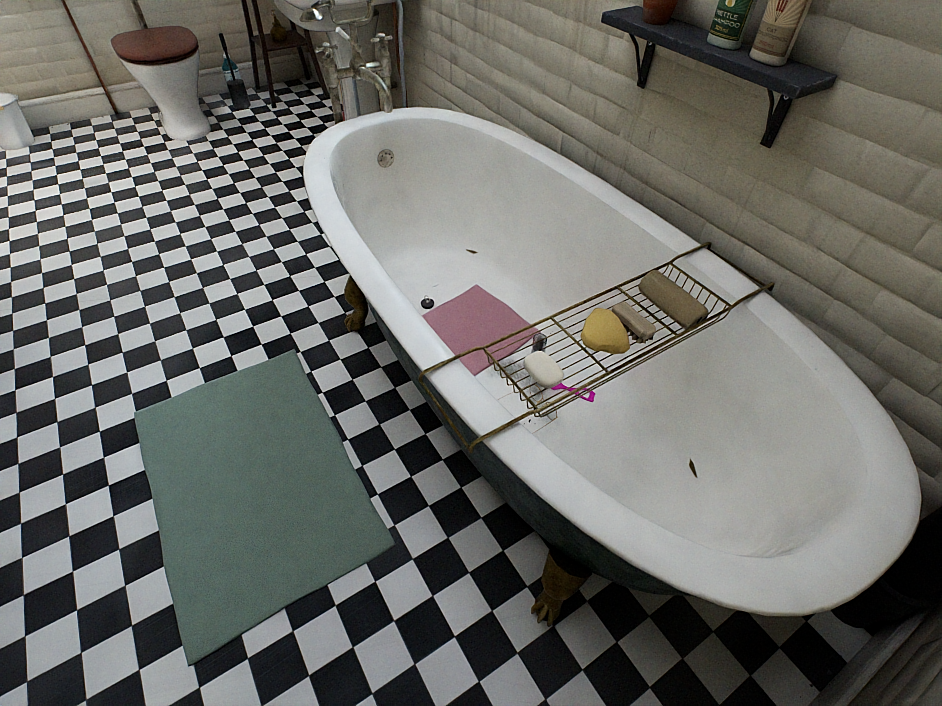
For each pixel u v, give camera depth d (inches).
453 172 69.05
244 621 46.45
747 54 38.76
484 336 62.81
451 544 51.80
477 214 70.39
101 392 63.92
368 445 59.44
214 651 44.94
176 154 105.47
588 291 59.55
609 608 47.97
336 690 43.22
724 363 45.75
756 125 42.49
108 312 73.61
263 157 105.27
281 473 56.54
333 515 53.38
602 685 43.80
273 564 49.88
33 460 57.35
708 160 47.39
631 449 52.39
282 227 88.62
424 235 73.97
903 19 32.21
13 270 79.55
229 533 51.90
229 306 74.91
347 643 45.62
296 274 80.11
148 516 53.21
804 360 38.37
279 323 72.73
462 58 74.76
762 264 46.67
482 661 44.86
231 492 54.92
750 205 45.56
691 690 43.67
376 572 49.80
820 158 39.29
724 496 46.20
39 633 45.71
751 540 40.31
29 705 42.14
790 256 44.22
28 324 71.70
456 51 75.45
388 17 89.04
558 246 61.45
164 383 65.06
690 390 50.24
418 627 46.59
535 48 61.17
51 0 101.46
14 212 90.25
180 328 71.71
